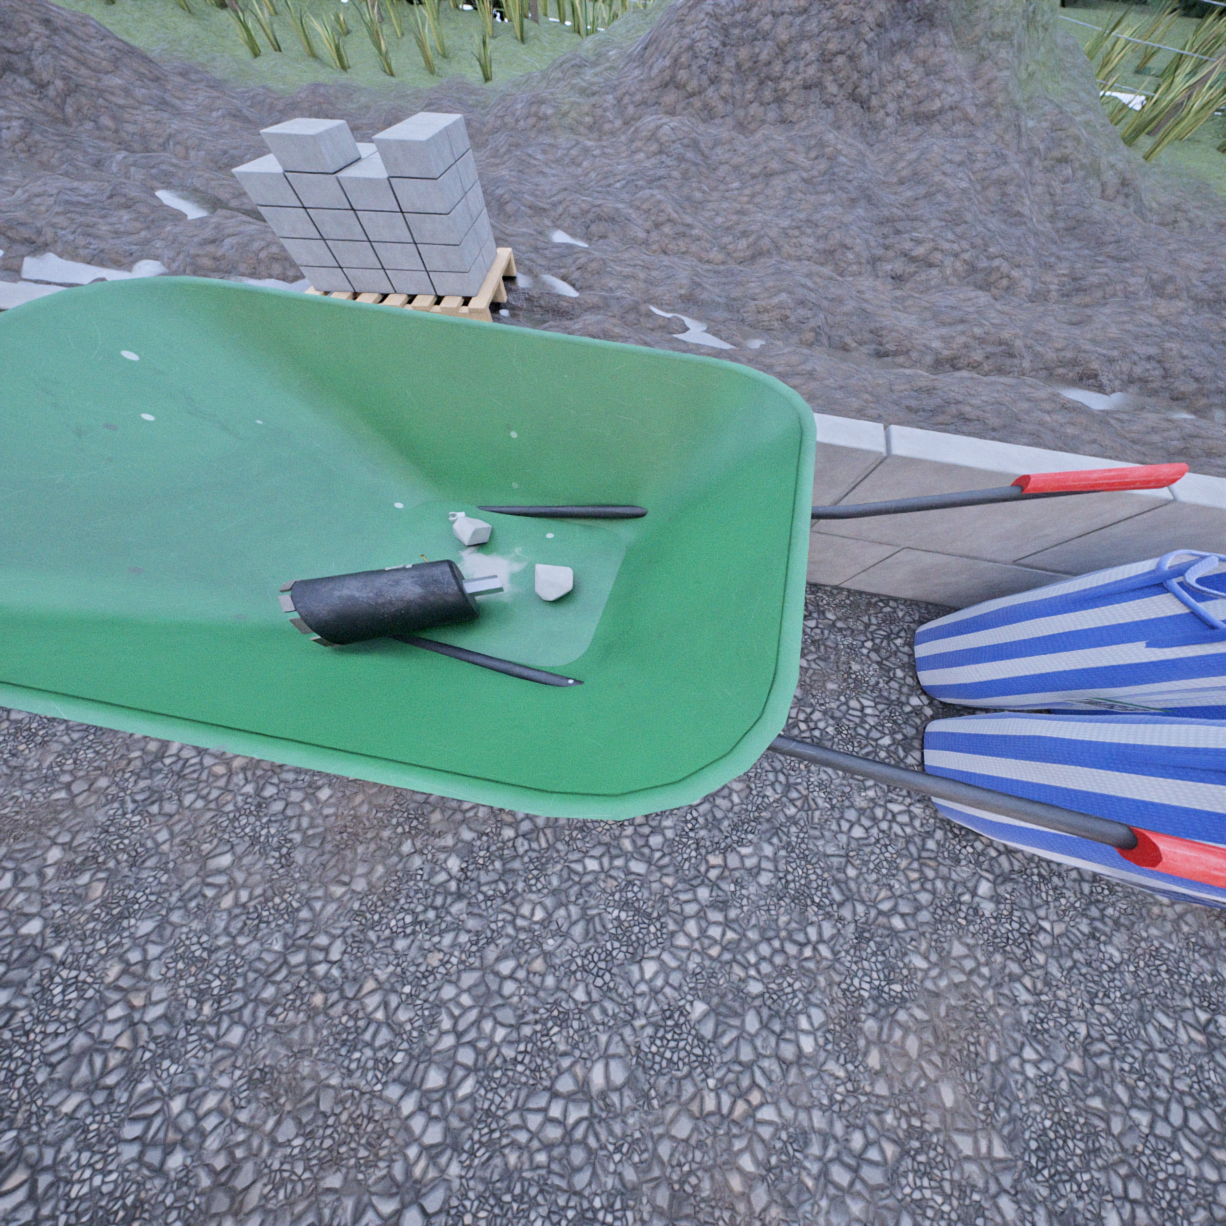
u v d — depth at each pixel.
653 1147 0.474
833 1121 0.495
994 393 1.741
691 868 0.618
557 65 2.800
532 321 1.993
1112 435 1.782
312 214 1.439
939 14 2.272
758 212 2.427
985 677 0.658
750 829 0.650
